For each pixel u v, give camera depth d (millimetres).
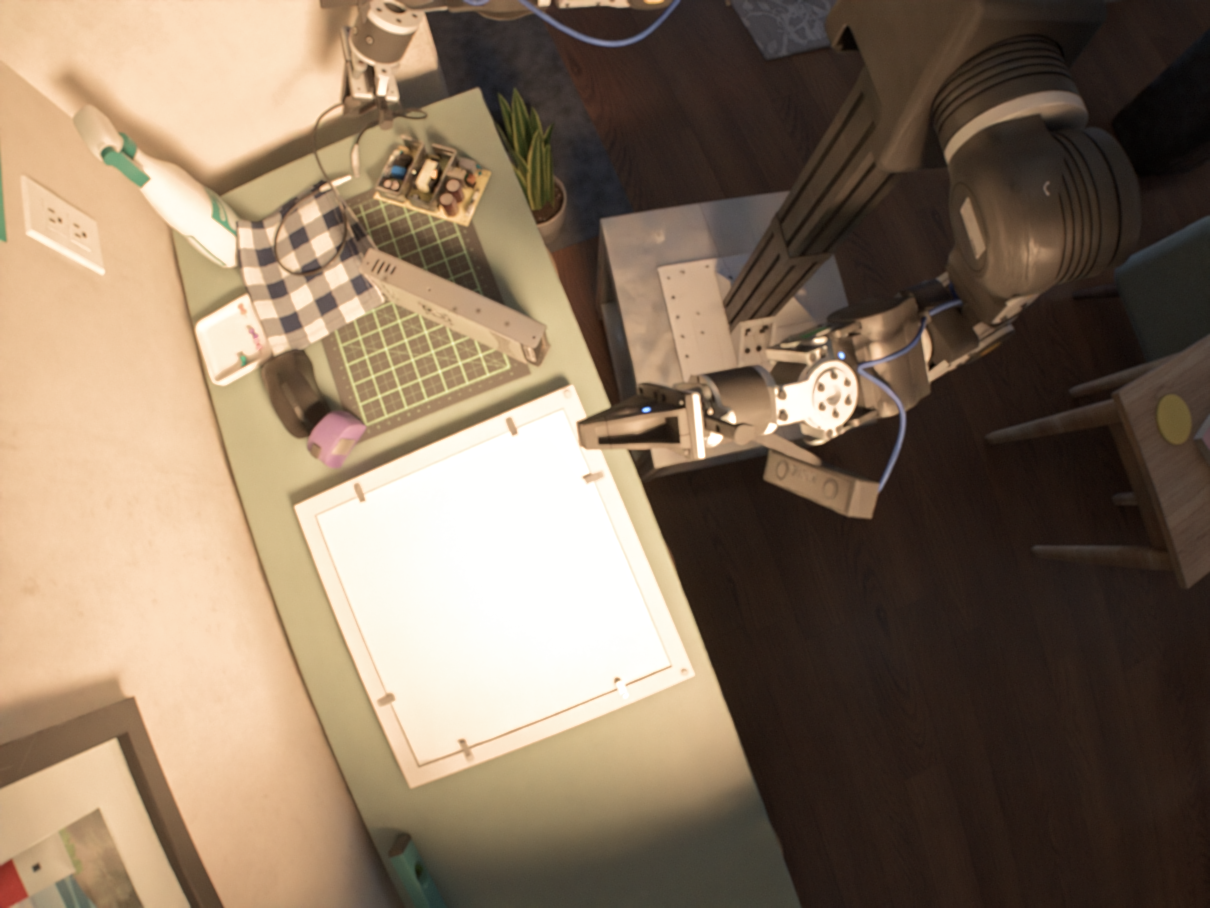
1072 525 1501
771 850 677
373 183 729
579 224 1545
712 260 1049
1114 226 301
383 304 716
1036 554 1475
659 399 467
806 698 1472
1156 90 1365
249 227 691
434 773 663
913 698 1472
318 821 618
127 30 508
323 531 684
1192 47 1197
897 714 1469
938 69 334
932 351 519
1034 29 298
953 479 1509
